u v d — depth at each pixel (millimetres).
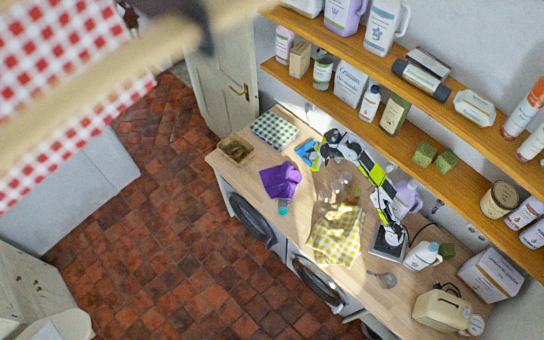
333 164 1800
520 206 999
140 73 183
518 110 811
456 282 1457
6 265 1553
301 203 1671
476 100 898
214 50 201
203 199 2671
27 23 324
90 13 394
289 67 1418
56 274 2188
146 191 2693
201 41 199
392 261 1516
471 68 958
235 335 2121
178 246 2450
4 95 358
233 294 2274
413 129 1313
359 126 1309
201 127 3071
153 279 2303
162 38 186
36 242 2205
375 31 997
